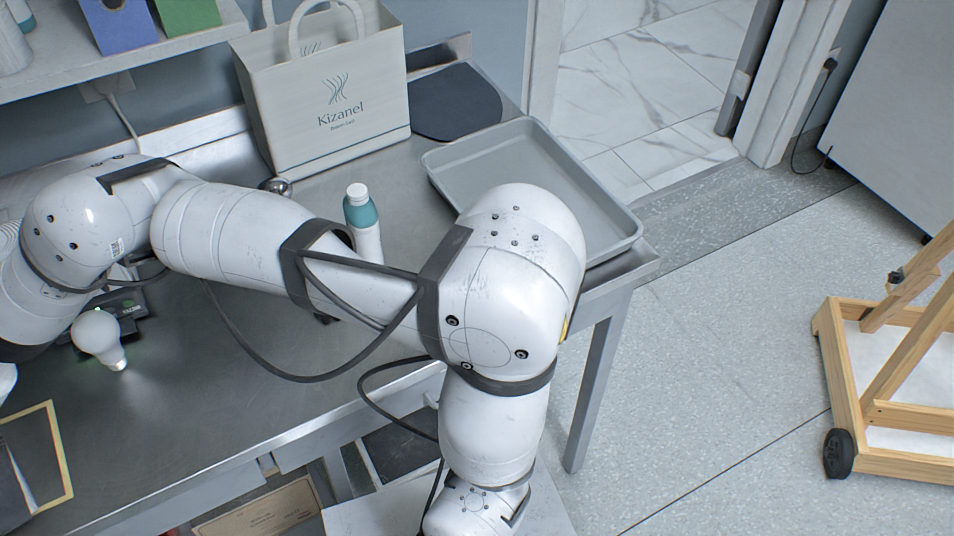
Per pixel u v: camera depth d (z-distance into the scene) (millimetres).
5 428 1007
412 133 1407
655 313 2231
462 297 415
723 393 2056
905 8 2131
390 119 1340
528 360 432
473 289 413
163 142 1337
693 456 1934
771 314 2231
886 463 1810
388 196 1298
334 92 1232
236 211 486
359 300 451
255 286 497
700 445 1954
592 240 1231
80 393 1042
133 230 534
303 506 1539
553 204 453
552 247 436
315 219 480
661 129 2784
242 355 1084
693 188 2578
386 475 1655
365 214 1065
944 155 2197
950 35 2047
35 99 1196
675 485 1883
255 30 1304
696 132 2771
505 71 1679
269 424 1013
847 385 1912
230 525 1445
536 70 1708
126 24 881
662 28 3217
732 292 2284
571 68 3026
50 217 501
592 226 1251
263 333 1110
